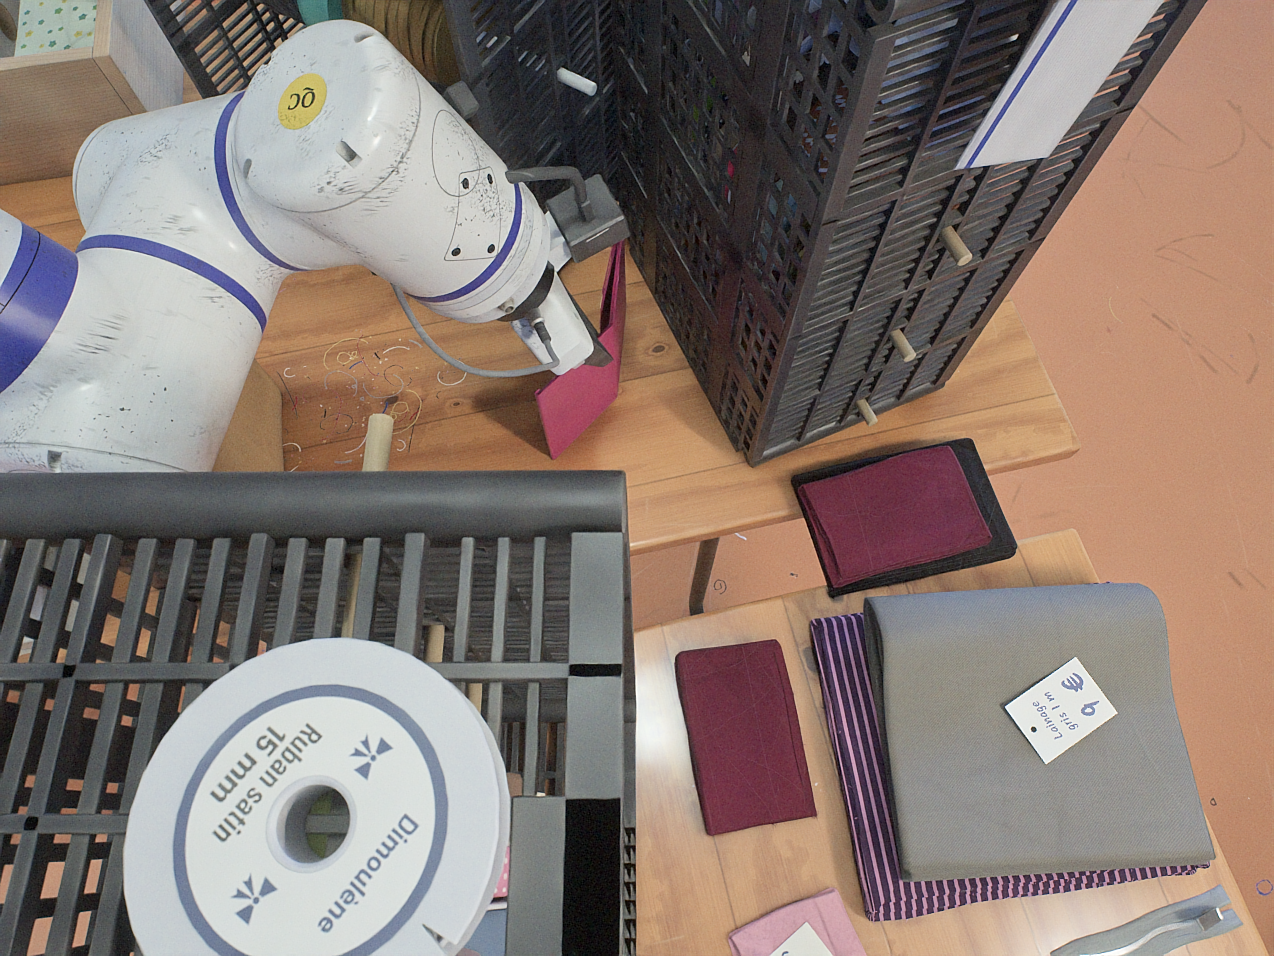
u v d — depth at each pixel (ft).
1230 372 5.555
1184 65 6.564
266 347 2.826
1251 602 4.982
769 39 1.464
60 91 2.793
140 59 2.932
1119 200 6.088
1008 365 2.765
